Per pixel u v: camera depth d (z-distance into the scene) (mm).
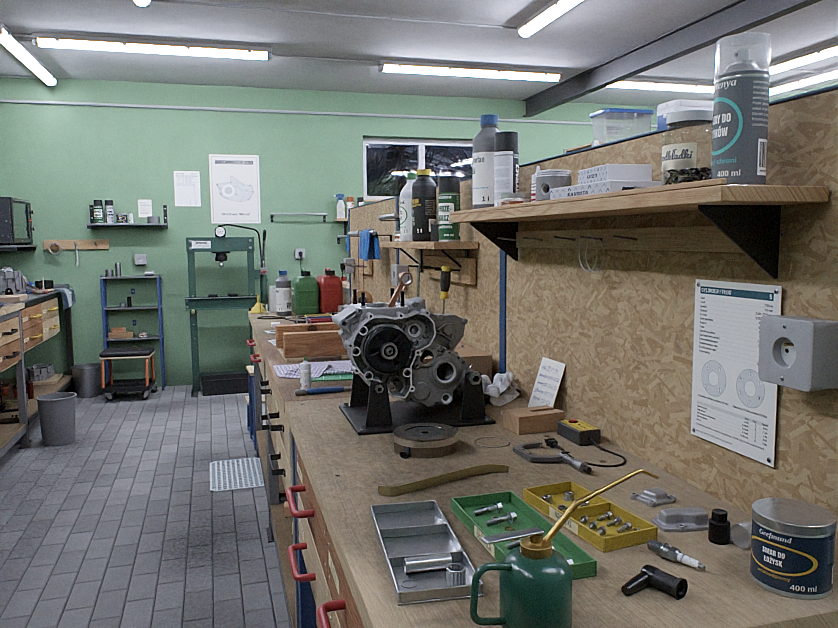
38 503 3423
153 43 4640
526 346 1789
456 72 5373
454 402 1721
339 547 958
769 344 918
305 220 6342
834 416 889
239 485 3648
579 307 1515
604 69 5405
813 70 5639
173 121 5965
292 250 6337
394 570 861
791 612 763
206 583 2607
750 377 1020
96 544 2951
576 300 1527
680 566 871
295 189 6292
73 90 5738
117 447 4343
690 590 812
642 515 1032
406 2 3954
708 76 5853
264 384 2704
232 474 3805
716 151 924
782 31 4583
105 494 3536
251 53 4813
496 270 1965
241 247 5886
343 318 1505
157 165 5964
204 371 6231
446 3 3977
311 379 2045
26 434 4342
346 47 4868
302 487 1551
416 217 2381
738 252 1044
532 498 1067
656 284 1244
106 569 2737
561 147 6946
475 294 2135
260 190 6211
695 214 1135
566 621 716
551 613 704
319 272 6421
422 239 2380
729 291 1056
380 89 6241
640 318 1295
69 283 5868
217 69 5459
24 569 2733
